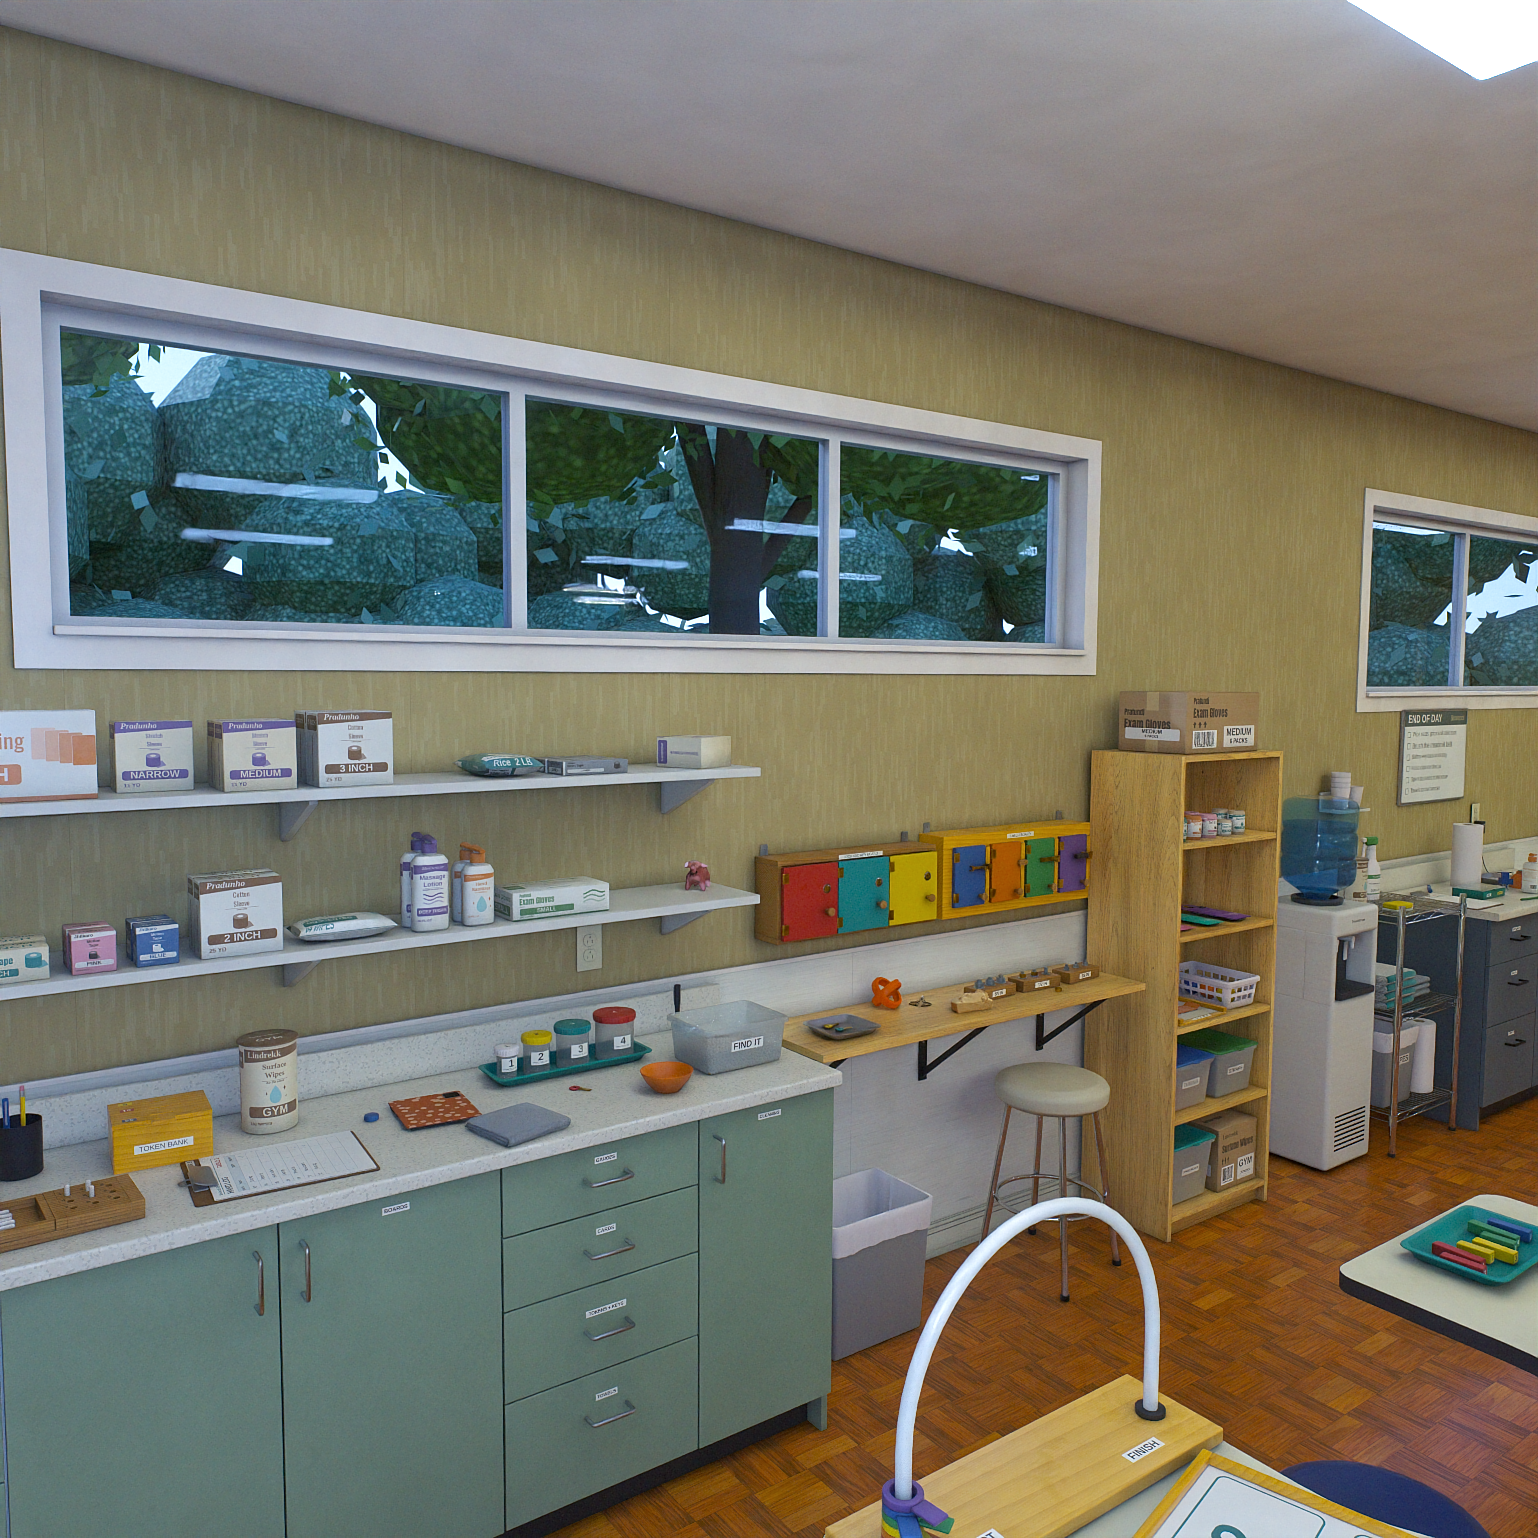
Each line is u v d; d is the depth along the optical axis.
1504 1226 2.408
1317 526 4.924
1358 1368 3.275
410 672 2.803
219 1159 2.343
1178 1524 1.575
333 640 2.692
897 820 3.704
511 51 2.362
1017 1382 3.201
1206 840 4.005
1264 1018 4.281
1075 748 4.155
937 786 3.792
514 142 2.768
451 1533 2.415
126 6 2.210
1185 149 2.784
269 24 2.268
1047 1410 3.080
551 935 3.054
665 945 3.250
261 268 2.564
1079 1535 1.571
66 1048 2.445
